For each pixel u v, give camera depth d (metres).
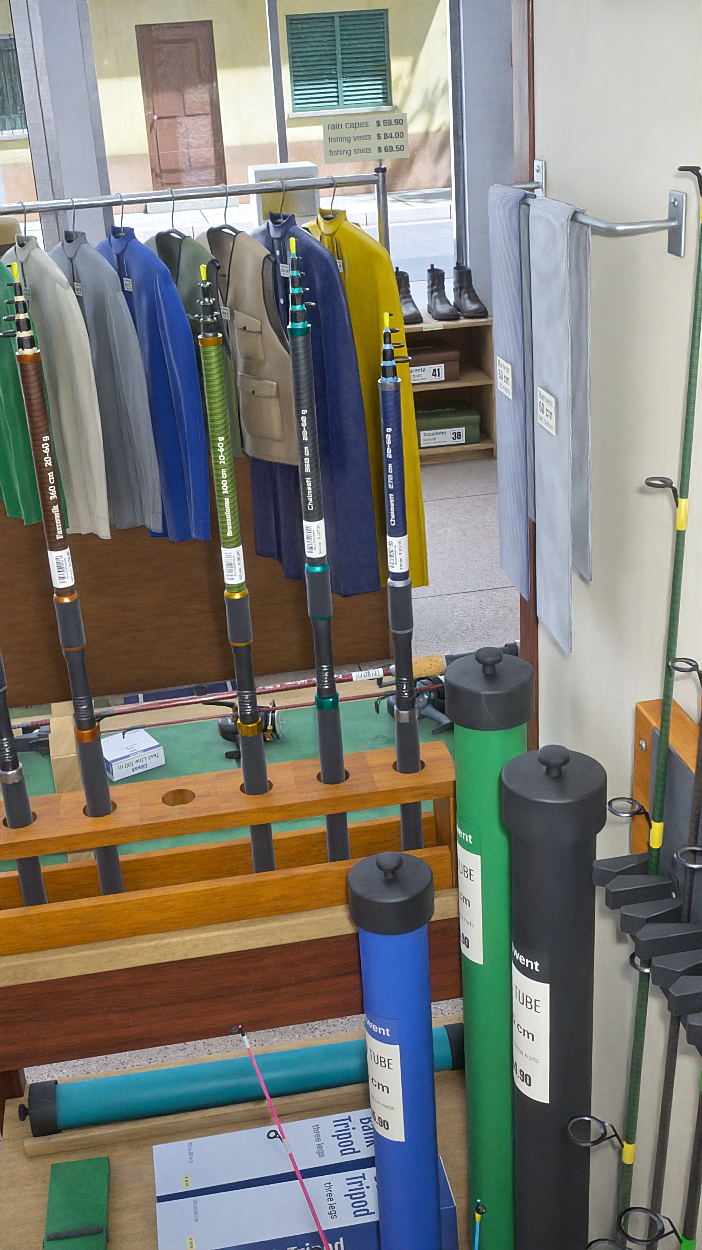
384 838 1.540
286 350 3.012
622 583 1.027
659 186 0.859
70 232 3.073
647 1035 1.101
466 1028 1.365
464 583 4.601
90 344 3.079
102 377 3.067
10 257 3.094
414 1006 1.301
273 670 4.024
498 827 1.242
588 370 0.935
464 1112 2.036
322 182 3.074
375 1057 1.334
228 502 1.306
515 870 1.064
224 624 3.939
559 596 1.027
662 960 0.813
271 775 1.467
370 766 1.472
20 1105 2.030
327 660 1.392
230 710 1.927
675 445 0.889
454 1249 1.792
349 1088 2.064
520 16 1.084
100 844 1.391
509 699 1.182
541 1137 1.151
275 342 3.021
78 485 3.101
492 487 5.559
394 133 3.068
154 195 3.023
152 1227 1.868
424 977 1.300
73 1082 2.048
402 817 1.488
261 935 1.451
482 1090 1.377
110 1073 2.162
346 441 3.096
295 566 3.478
